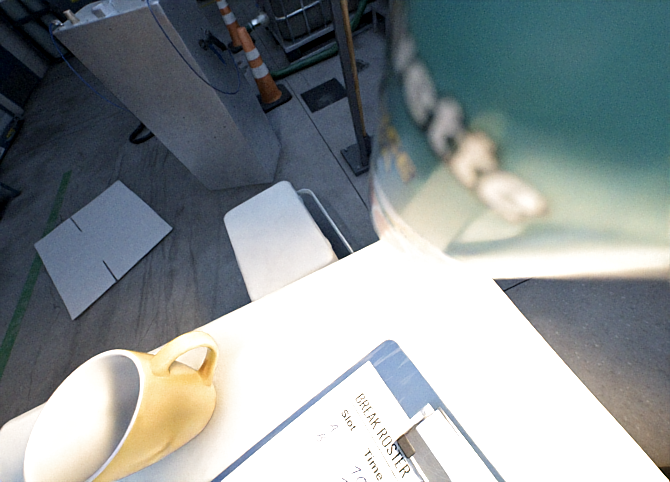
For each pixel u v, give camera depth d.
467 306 0.266
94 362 0.216
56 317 1.413
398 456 0.217
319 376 0.267
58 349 1.303
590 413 0.208
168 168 1.892
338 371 0.265
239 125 1.239
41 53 3.779
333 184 1.417
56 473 0.191
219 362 0.300
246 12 3.182
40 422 0.200
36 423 0.199
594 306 0.864
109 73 1.051
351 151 1.470
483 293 0.269
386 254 0.317
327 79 1.979
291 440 0.241
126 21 0.897
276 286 0.771
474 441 0.212
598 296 0.876
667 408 0.721
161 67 1.013
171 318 1.236
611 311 0.848
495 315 0.256
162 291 1.331
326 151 1.567
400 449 0.219
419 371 0.245
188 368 0.252
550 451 0.203
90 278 1.492
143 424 0.187
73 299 1.438
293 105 1.912
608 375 0.776
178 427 0.217
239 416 0.266
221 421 0.268
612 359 0.791
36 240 1.814
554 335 0.849
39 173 2.308
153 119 1.217
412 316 0.274
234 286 1.241
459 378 0.238
